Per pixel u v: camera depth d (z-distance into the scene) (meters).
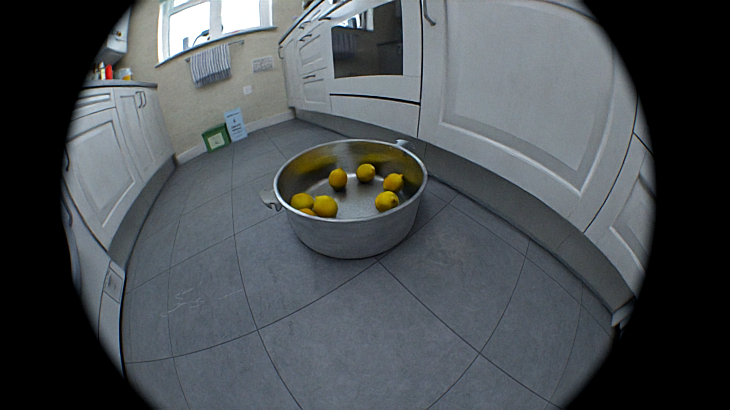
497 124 0.298
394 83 0.489
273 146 0.989
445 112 0.411
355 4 0.381
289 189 0.464
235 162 0.858
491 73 0.244
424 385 0.145
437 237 0.399
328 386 0.155
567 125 0.142
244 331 0.217
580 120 0.107
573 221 0.176
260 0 0.724
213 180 0.707
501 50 0.189
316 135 1.078
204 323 0.203
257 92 1.298
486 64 0.241
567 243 0.222
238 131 1.244
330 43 0.618
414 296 0.288
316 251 0.372
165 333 0.129
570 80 0.087
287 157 0.824
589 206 0.129
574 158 0.150
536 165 0.247
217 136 1.114
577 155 0.141
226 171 0.773
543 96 0.167
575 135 0.132
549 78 0.132
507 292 0.246
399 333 0.232
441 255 0.356
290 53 1.020
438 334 0.219
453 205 0.488
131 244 0.286
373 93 0.589
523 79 0.188
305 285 0.316
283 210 0.504
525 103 0.213
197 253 0.353
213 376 0.111
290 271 0.342
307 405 0.119
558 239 0.252
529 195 0.324
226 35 0.733
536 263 0.273
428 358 0.185
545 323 0.144
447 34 0.267
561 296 0.167
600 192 0.096
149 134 0.537
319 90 0.915
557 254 0.256
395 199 0.429
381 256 0.370
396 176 0.501
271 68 1.233
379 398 0.136
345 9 0.428
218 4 0.480
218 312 0.235
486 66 0.244
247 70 1.106
